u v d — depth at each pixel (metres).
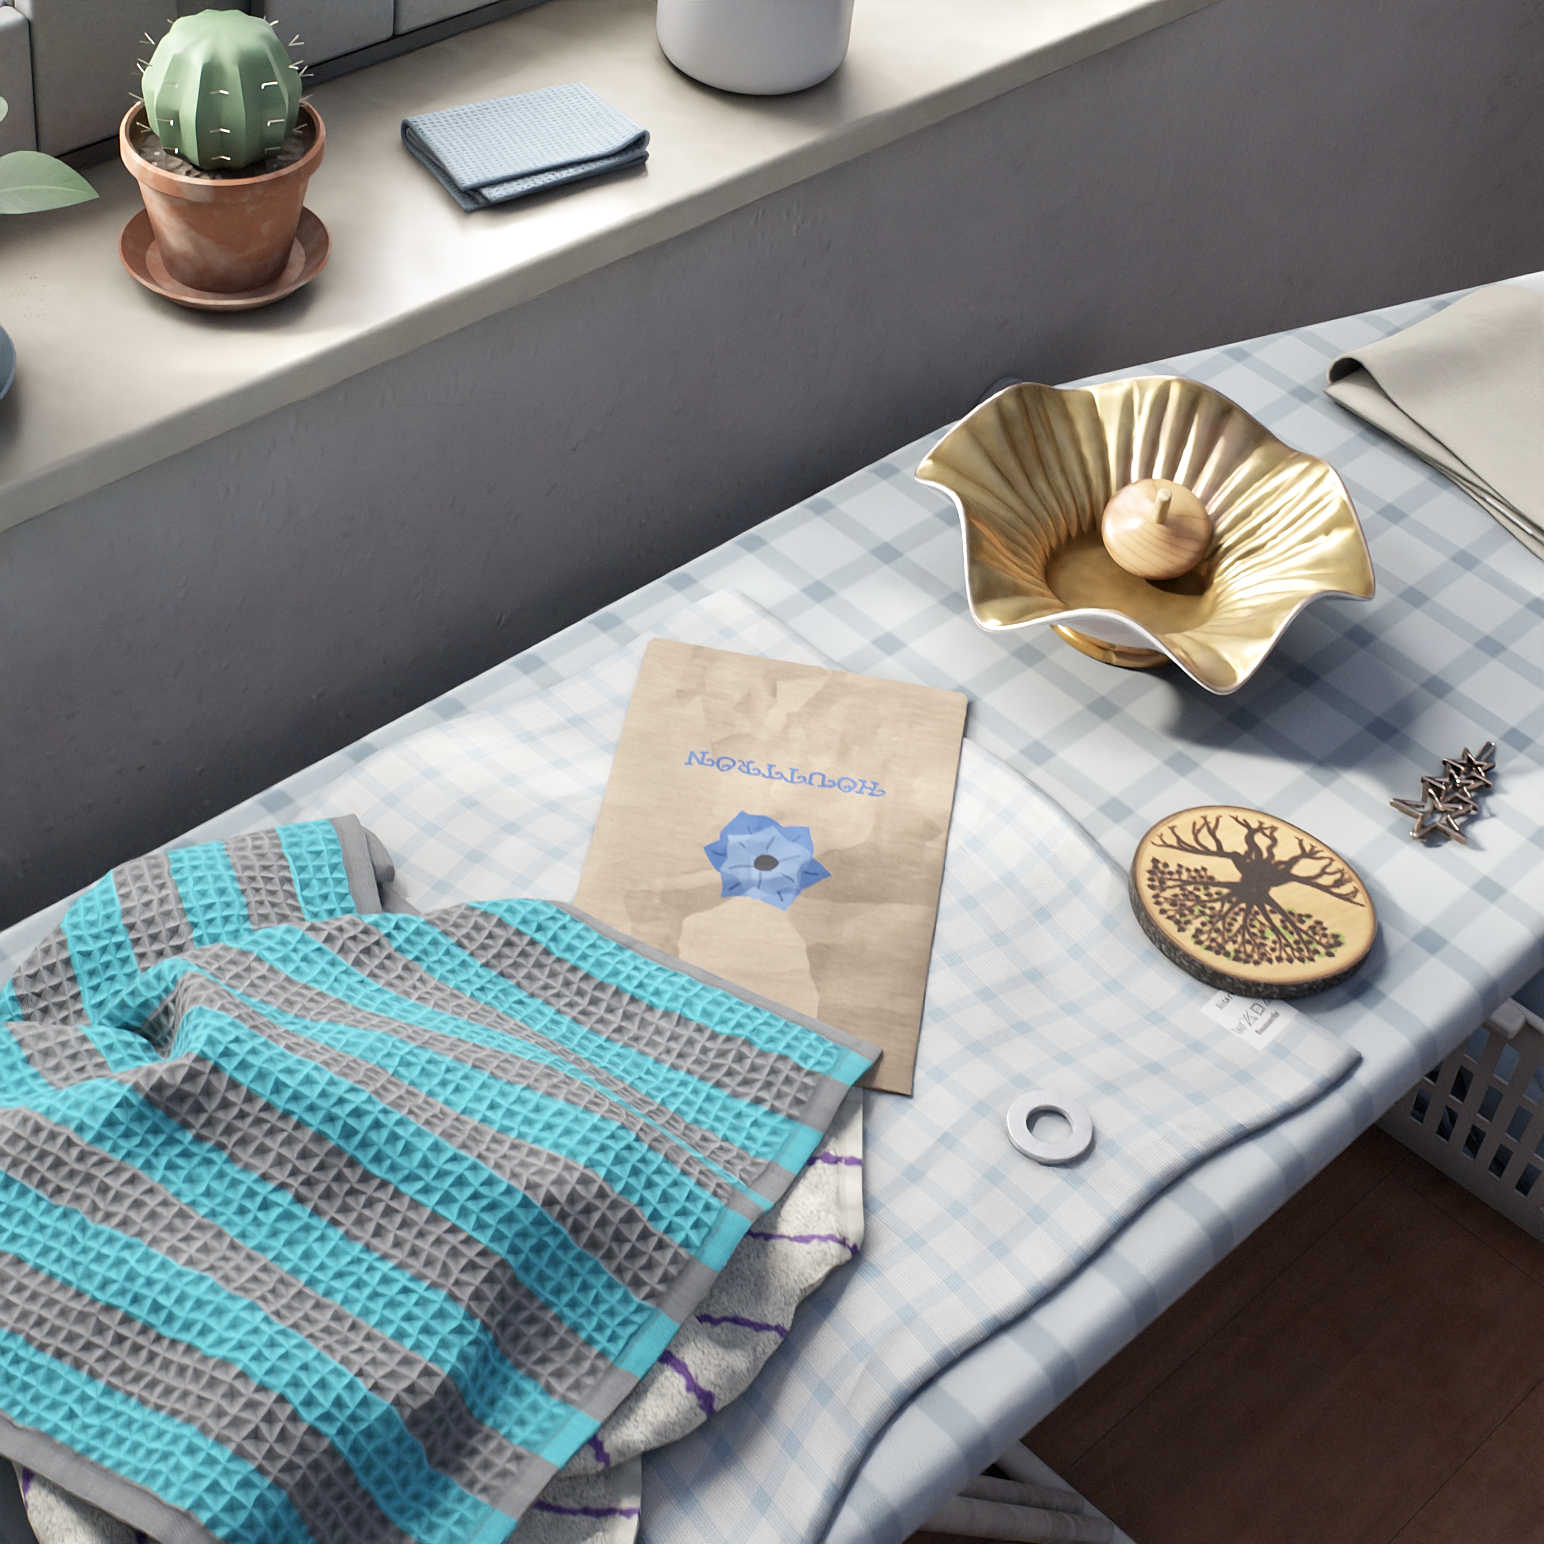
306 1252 0.798
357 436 1.167
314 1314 0.782
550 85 1.272
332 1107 0.820
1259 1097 0.960
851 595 1.153
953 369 1.513
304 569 1.185
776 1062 0.931
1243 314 1.750
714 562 1.159
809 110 1.284
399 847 1.002
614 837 1.020
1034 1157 0.925
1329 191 1.752
